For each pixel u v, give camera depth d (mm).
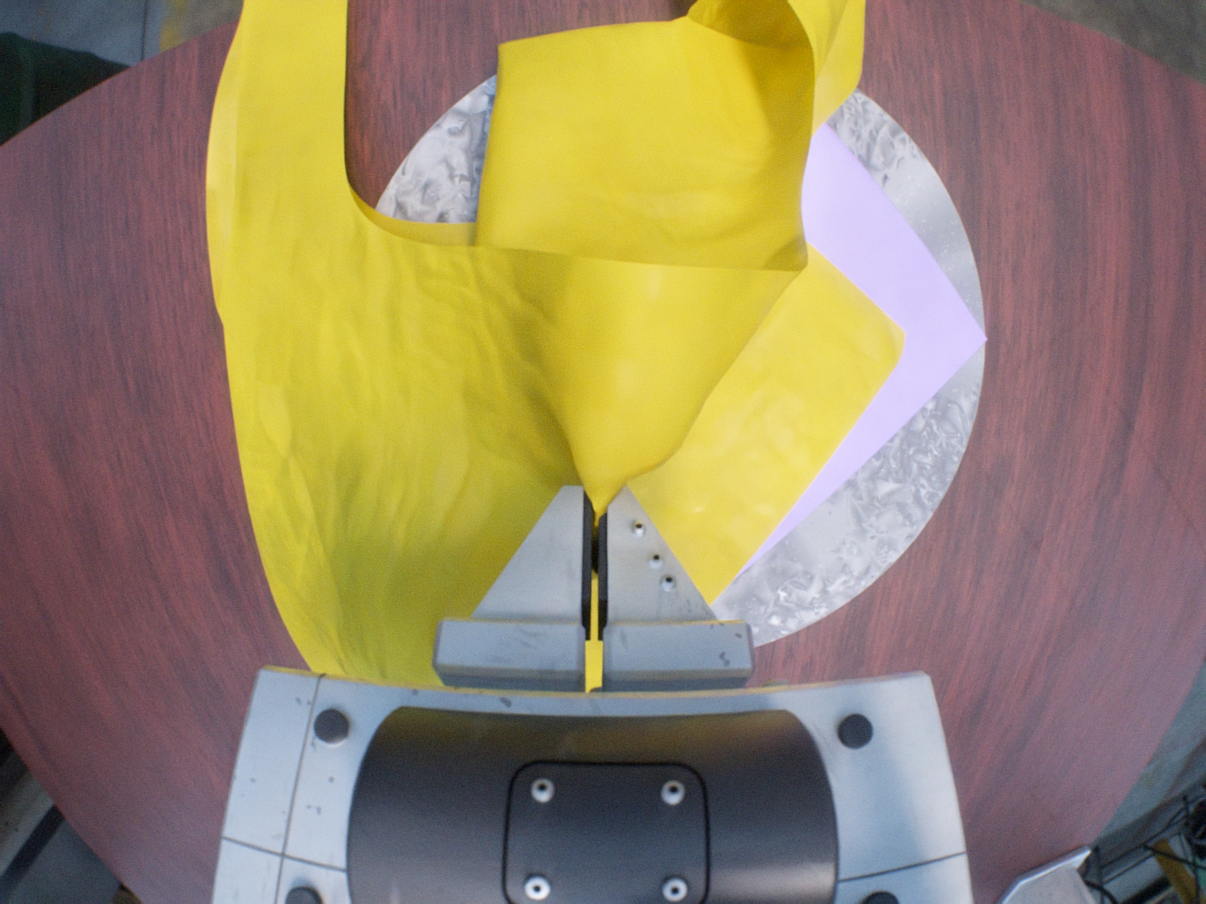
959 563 268
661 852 56
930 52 186
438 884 53
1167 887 2306
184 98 191
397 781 61
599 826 58
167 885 439
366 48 190
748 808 60
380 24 186
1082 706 315
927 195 207
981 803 347
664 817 59
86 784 374
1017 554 267
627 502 132
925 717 82
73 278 217
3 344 226
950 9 177
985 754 324
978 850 377
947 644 286
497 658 99
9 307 219
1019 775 338
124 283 219
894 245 206
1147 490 255
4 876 308
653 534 125
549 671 98
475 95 197
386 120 201
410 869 54
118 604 285
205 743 325
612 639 103
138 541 268
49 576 281
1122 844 1845
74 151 193
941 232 212
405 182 209
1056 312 223
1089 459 248
